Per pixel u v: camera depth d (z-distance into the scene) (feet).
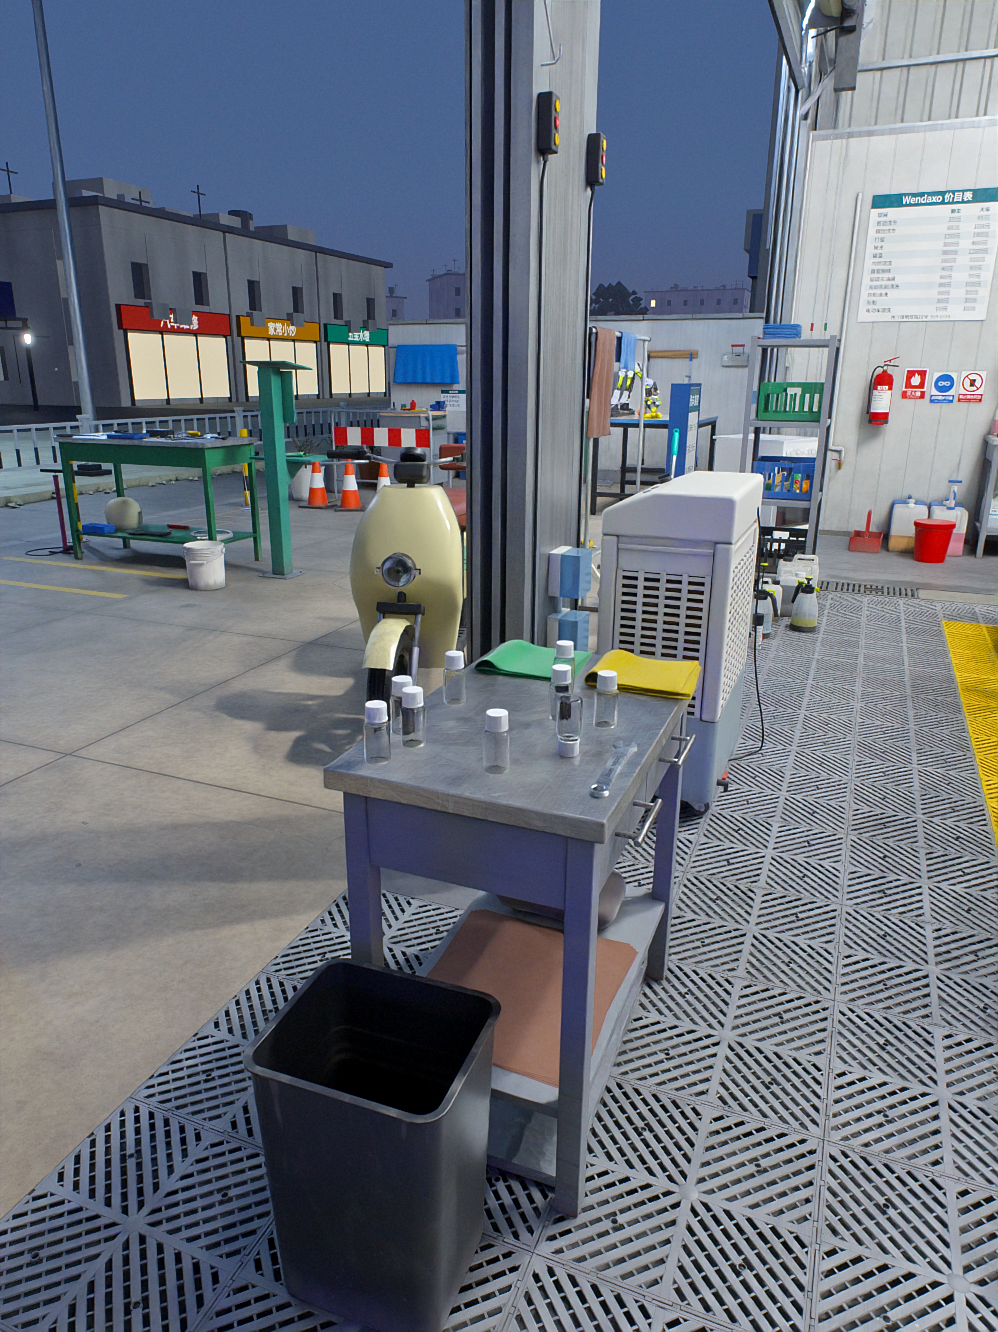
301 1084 3.745
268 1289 4.320
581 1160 4.599
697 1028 6.062
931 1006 6.286
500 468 6.882
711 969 6.665
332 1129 3.786
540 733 4.842
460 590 10.751
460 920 6.117
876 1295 4.312
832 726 11.301
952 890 7.732
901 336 22.841
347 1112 3.718
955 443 23.046
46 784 9.599
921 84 29.219
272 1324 4.172
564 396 7.424
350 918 4.709
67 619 16.007
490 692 5.462
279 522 19.079
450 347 37.185
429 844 4.392
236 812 9.009
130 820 8.837
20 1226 4.742
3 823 8.765
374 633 9.986
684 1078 5.631
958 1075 5.667
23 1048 5.851
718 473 9.552
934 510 21.966
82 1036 5.960
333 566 20.517
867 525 22.505
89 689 12.480
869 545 22.384
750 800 9.321
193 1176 5.037
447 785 4.224
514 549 7.033
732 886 7.750
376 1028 4.565
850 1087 5.567
